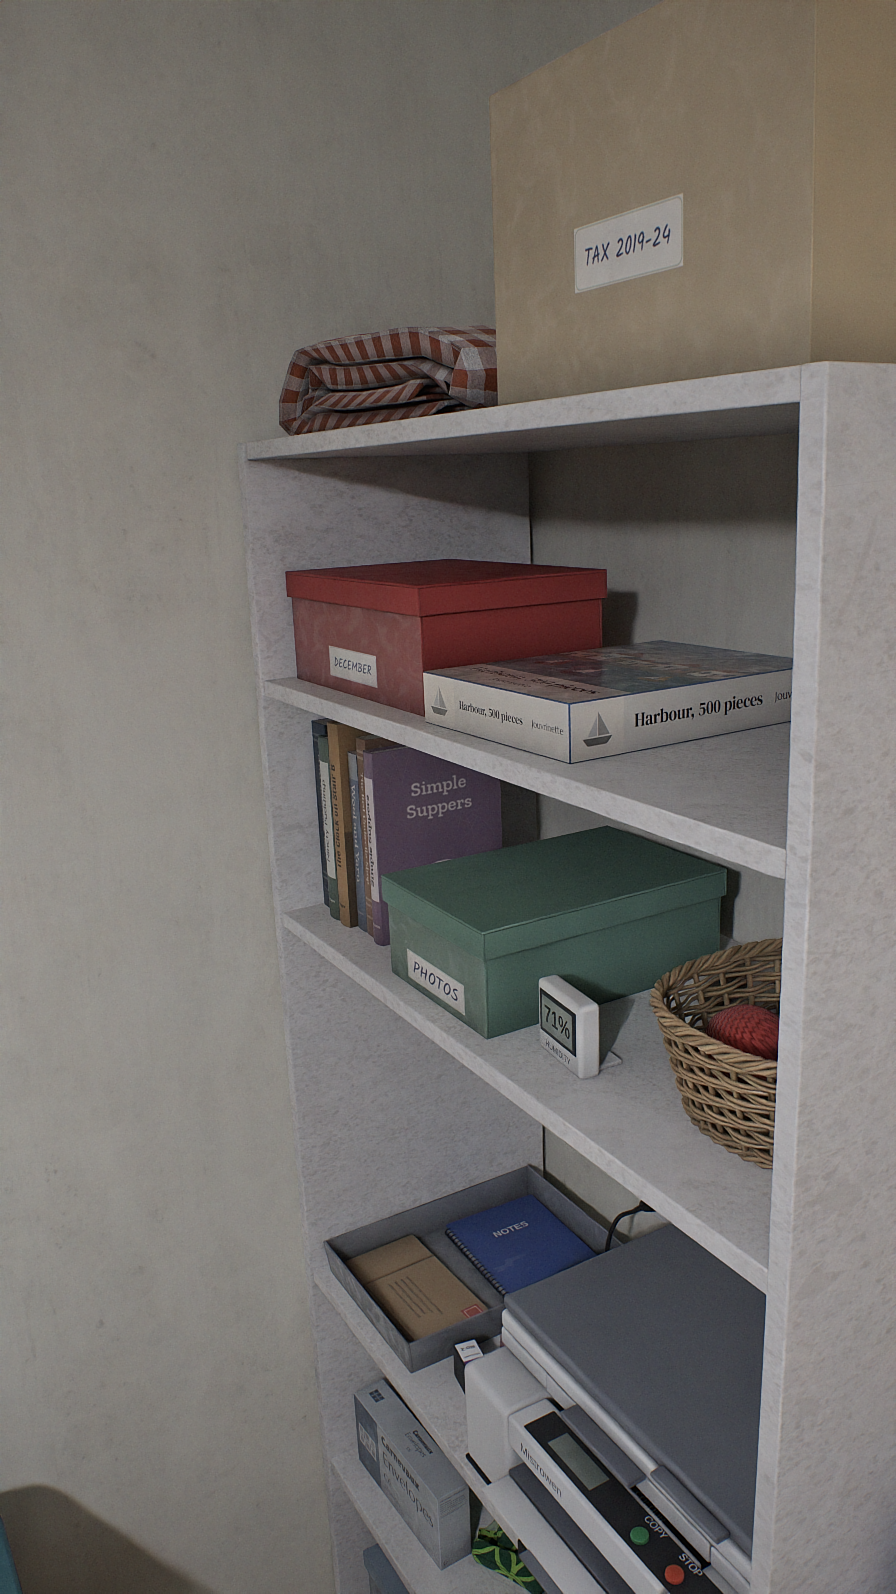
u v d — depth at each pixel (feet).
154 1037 4.889
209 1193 5.172
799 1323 2.555
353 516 4.739
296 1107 5.173
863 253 2.231
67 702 4.430
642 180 2.524
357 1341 5.615
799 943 2.315
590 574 4.007
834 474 2.083
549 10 4.547
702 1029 3.373
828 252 2.186
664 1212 2.885
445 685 3.573
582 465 4.862
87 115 4.038
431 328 3.475
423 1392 4.616
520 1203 5.747
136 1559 5.369
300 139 4.431
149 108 4.136
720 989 3.423
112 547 4.397
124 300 4.234
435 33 4.610
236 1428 5.504
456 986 3.848
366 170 4.587
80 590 4.370
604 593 4.053
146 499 4.424
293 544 4.634
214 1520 5.550
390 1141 5.469
